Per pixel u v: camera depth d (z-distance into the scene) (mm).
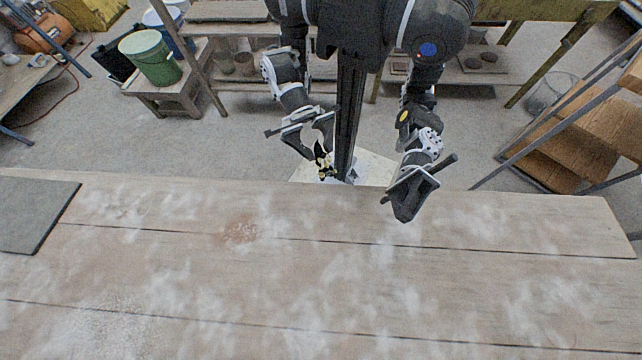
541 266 467
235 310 443
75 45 2470
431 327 421
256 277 472
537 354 396
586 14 1162
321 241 518
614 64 904
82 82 2145
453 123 1767
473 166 1572
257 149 1692
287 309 442
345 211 538
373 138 1715
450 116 1804
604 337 404
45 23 2132
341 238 507
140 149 1723
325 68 1616
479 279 459
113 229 531
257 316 437
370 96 1938
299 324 429
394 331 420
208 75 2136
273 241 508
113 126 1849
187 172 1609
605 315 421
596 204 529
